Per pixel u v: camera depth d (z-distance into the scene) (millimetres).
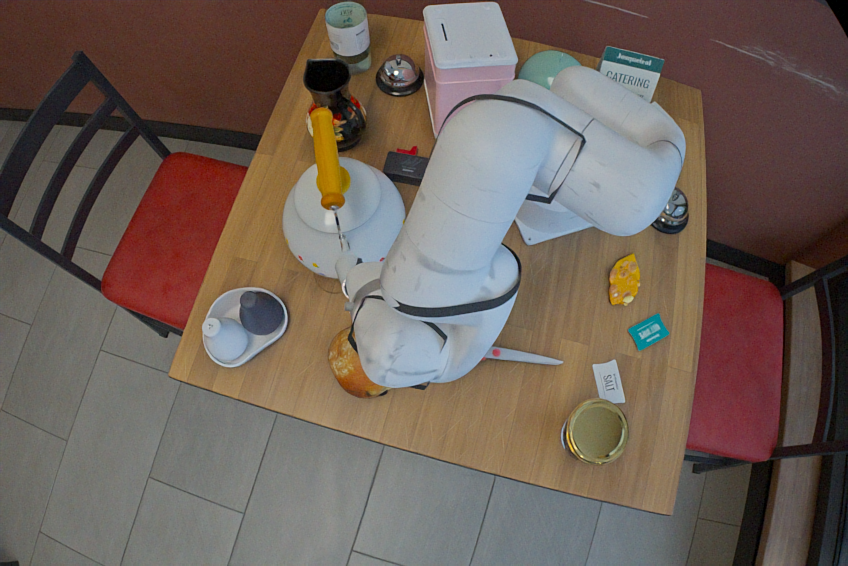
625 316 736
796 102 806
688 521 1258
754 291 976
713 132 1006
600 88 536
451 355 533
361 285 591
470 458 712
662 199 395
